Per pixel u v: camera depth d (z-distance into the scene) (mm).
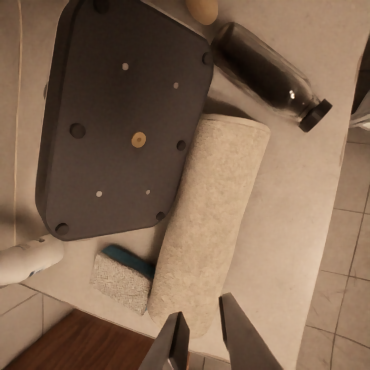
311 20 313
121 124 230
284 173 341
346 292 1132
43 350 616
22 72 470
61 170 211
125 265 390
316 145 326
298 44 320
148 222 311
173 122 269
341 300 1142
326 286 1158
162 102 249
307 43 317
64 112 193
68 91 188
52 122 194
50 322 685
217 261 302
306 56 319
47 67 449
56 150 201
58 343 641
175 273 307
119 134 232
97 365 593
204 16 322
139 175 269
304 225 339
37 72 458
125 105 224
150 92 235
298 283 348
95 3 171
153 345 91
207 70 270
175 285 308
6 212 491
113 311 453
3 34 435
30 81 465
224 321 90
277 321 362
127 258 410
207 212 288
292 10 318
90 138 216
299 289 348
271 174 346
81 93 195
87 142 216
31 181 486
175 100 259
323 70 314
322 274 1159
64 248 475
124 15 191
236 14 340
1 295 527
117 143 235
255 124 272
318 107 278
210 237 293
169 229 324
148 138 256
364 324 1124
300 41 319
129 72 214
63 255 473
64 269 481
